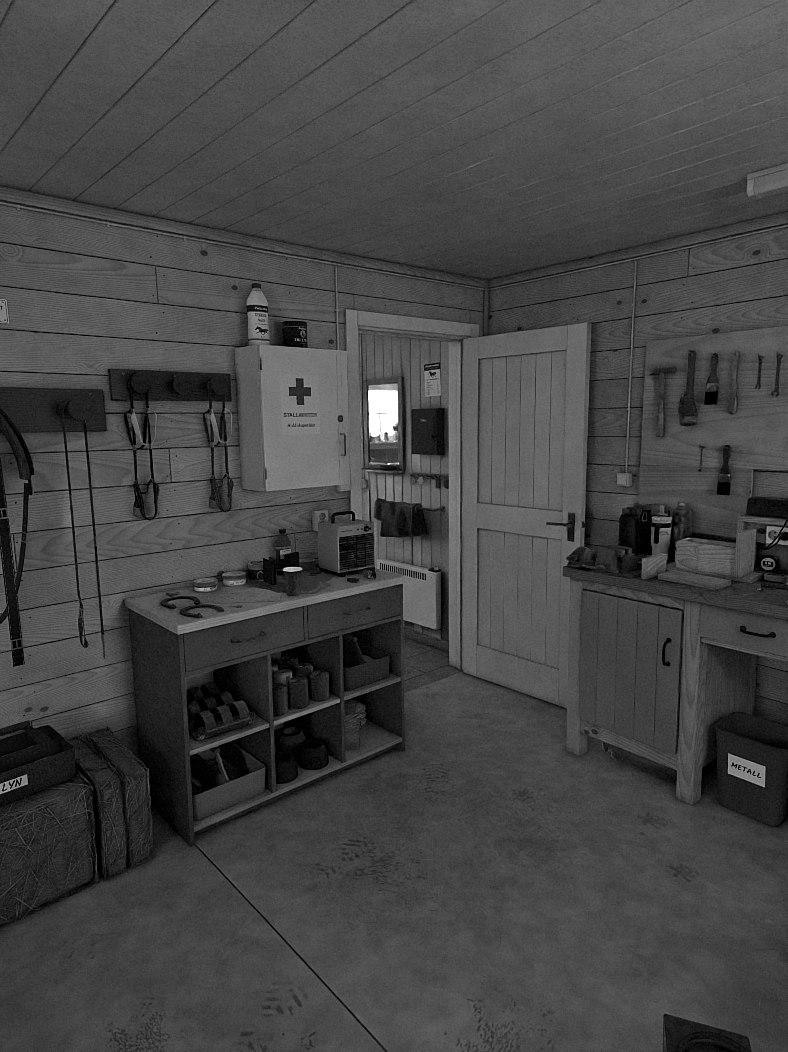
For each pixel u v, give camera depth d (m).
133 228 2.651
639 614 2.831
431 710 3.682
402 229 2.898
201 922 2.174
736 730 2.869
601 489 3.570
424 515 4.627
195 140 1.977
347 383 3.138
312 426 3.036
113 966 2.016
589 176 2.316
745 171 2.320
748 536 2.757
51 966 2.026
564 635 3.622
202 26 1.423
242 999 1.891
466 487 4.007
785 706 3.012
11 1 1.354
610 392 3.469
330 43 1.486
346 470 3.188
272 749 2.743
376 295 3.465
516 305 3.852
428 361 4.432
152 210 2.615
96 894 2.316
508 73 1.624
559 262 3.570
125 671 2.822
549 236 3.057
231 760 2.990
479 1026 1.797
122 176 2.260
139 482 2.774
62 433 2.567
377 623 3.042
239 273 2.963
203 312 2.875
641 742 2.919
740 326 2.973
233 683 2.931
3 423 2.292
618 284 3.374
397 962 2.002
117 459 2.707
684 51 1.555
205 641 2.494
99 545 2.698
